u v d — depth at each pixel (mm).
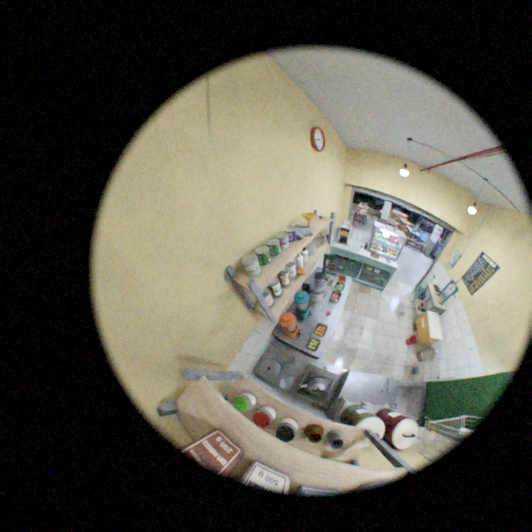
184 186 144
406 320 1965
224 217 361
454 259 1226
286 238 643
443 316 1247
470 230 783
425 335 1221
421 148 454
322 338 1105
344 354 1597
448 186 747
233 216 403
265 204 554
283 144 395
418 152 560
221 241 392
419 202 1300
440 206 1067
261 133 250
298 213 909
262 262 543
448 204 932
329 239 1301
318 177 938
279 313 707
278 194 607
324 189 1176
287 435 129
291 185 670
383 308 2261
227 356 515
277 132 306
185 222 205
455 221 992
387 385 623
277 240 601
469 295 739
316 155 719
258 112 151
